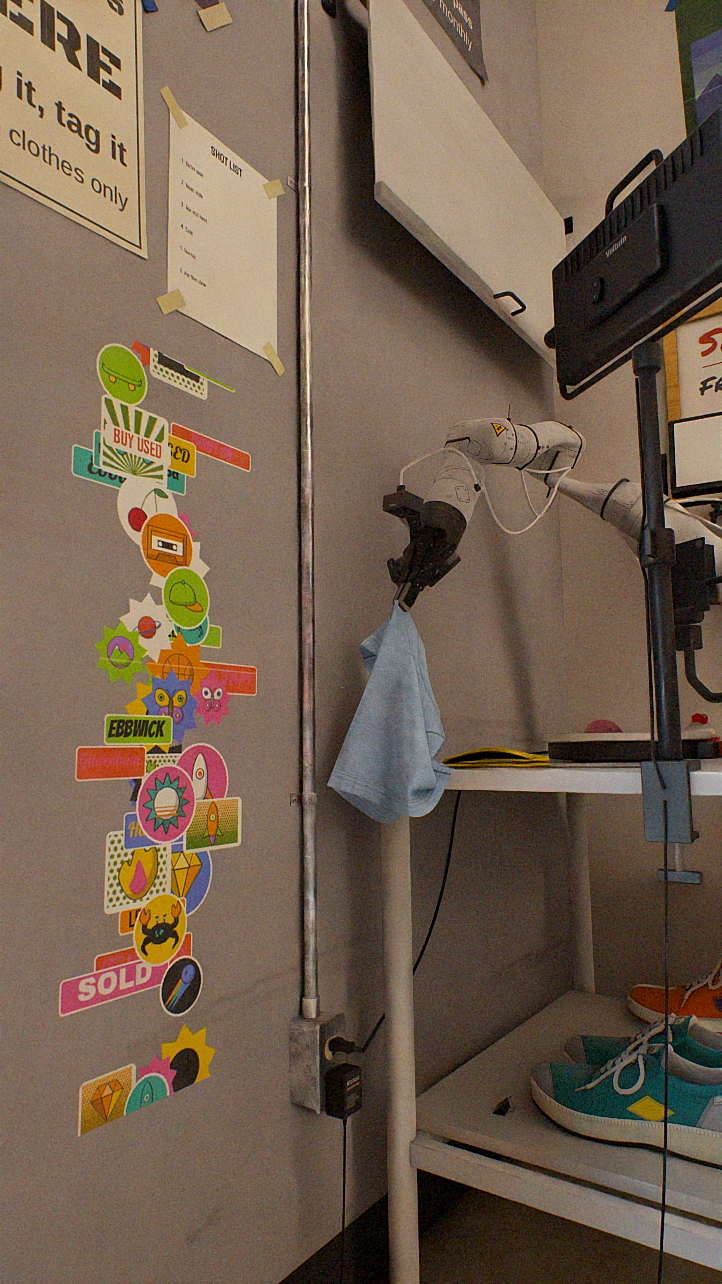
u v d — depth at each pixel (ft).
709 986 4.595
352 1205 3.690
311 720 3.626
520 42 6.719
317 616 3.841
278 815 3.501
